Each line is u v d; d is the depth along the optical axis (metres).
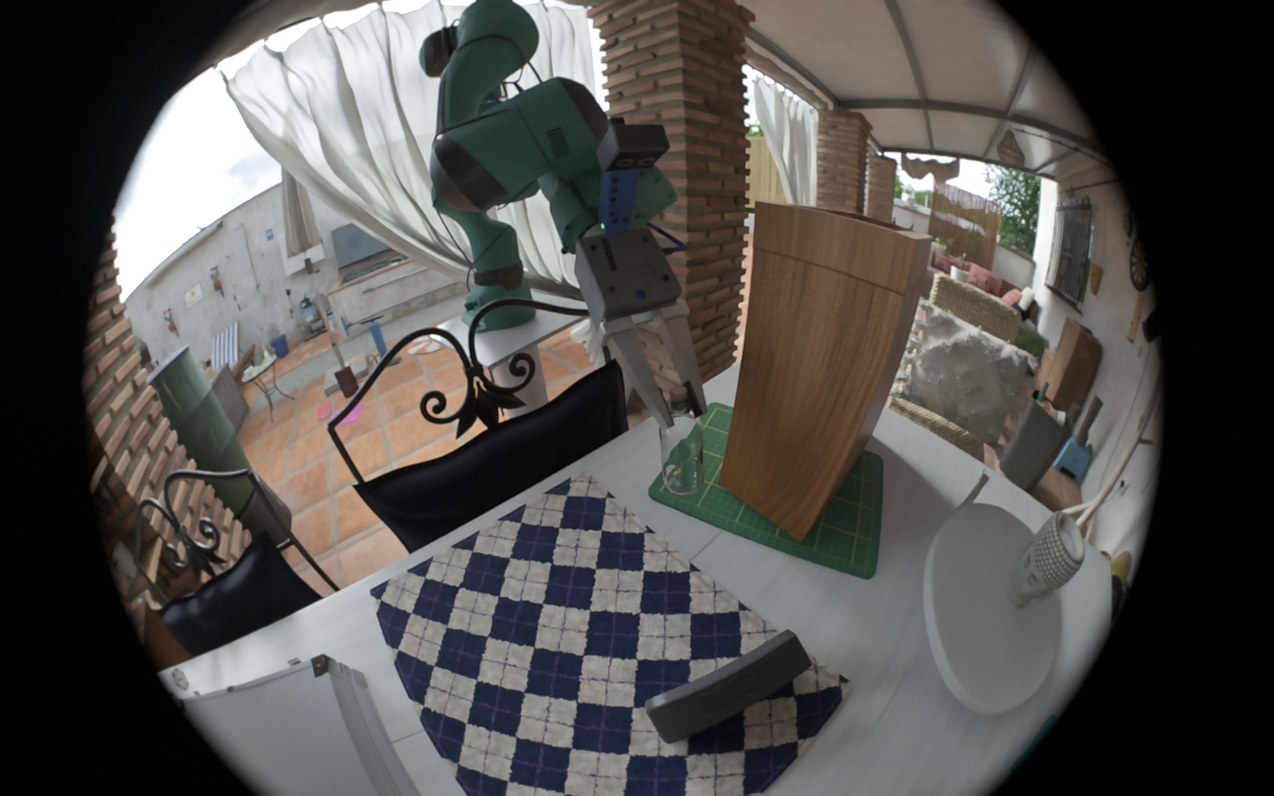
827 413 0.255
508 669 0.232
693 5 0.619
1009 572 0.160
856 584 0.274
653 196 0.302
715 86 0.868
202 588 0.145
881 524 0.328
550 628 0.271
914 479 0.372
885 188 3.395
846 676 0.195
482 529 0.366
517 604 0.291
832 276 0.208
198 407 0.582
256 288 2.719
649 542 0.351
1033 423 0.850
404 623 0.255
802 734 0.158
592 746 0.174
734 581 0.306
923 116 1.588
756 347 0.293
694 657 0.242
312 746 0.074
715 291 1.377
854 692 0.178
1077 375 0.867
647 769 0.154
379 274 3.087
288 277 3.079
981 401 0.687
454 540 0.355
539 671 0.233
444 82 0.247
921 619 0.213
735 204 1.237
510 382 0.851
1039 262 1.981
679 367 0.304
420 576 0.306
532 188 0.628
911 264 0.155
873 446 0.439
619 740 0.179
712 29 0.730
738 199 1.216
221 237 1.857
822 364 0.244
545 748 0.170
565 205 0.302
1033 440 0.849
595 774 0.151
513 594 0.300
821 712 0.170
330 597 0.260
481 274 0.694
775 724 0.173
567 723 0.192
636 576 0.317
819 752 0.139
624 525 0.371
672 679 0.226
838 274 0.203
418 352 2.556
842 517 0.346
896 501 0.350
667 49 0.742
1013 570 0.158
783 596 0.283
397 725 0.160
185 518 0.345
